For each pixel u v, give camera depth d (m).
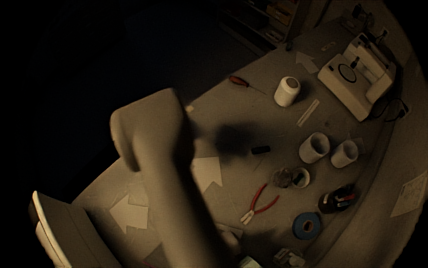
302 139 0.697
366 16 0.842
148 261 0.508
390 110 0.770
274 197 0.616
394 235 0.233
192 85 1.825
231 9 1.887
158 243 0.536
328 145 0.587
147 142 0.158
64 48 1.360
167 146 0.157
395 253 0.170
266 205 0.605
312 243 0.561
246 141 0.679
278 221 0.588
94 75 1.827
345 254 0.372
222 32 2.142
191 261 0.100
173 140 0.160
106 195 0.573
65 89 1.746
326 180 0.646
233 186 0.621
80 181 1.404
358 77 0.745
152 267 0.497
